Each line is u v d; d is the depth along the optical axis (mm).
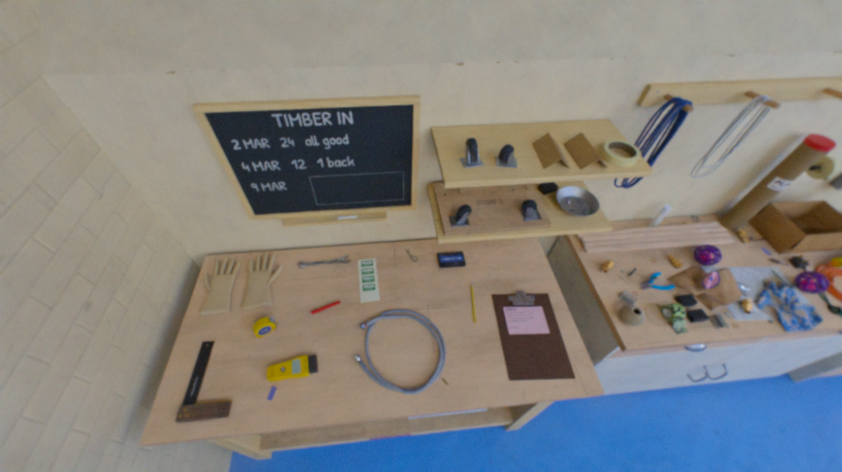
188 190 1191
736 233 1538
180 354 1169
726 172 1405
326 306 1283
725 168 1386
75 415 894
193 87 925
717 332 1231
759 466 1715
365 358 1170
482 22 956
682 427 1822
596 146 1036
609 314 1270
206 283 1327
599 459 1723
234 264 1412
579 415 1852
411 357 1175
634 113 1136
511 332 1235
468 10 955
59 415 852
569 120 1131
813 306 1276
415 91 998
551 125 1106
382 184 1245
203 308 1262
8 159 774
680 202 1526
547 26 971
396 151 1140
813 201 1498
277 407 1068
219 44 899
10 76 790
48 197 860
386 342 1208
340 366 1152
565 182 1298
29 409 783
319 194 1251
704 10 1010
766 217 1504
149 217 1225
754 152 1333
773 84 1079
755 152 1334
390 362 1163
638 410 1873
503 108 1071
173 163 1101
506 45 959
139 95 926
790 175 1304
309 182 1203
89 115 954
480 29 955
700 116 1173
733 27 1015
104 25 879
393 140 1105
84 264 950
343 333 1227
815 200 1498
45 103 869
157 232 1263
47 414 823
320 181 1205
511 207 1176
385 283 1364
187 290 1426
